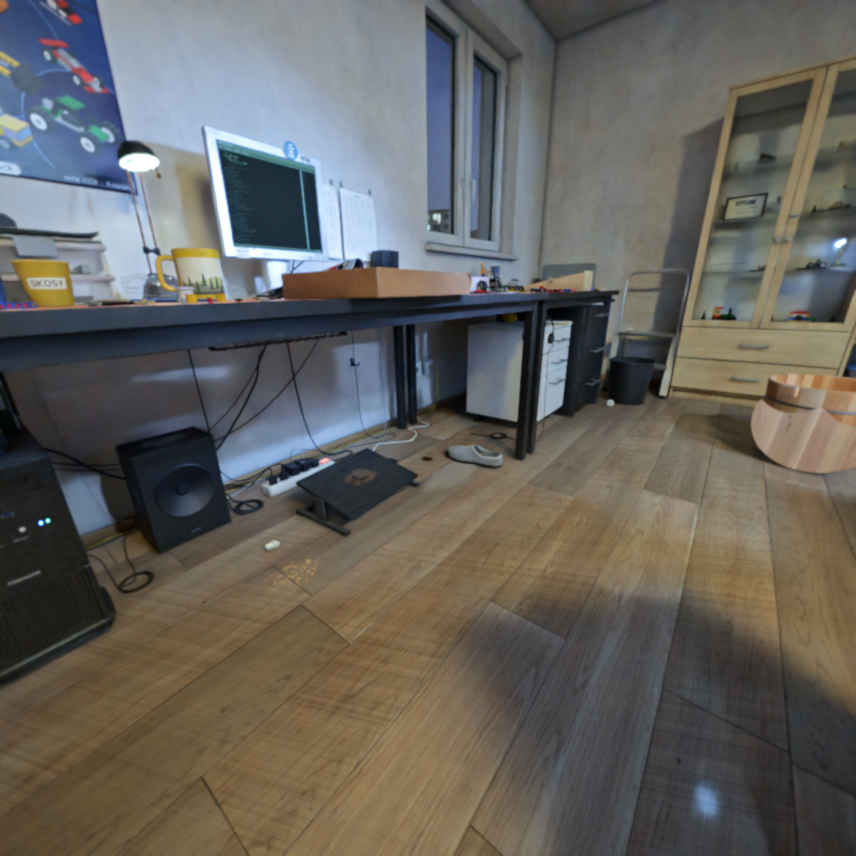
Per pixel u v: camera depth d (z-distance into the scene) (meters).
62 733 0.694
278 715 0.719
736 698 0.729
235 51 1.276
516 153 2.793
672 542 1.185
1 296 0.612
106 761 0.650
